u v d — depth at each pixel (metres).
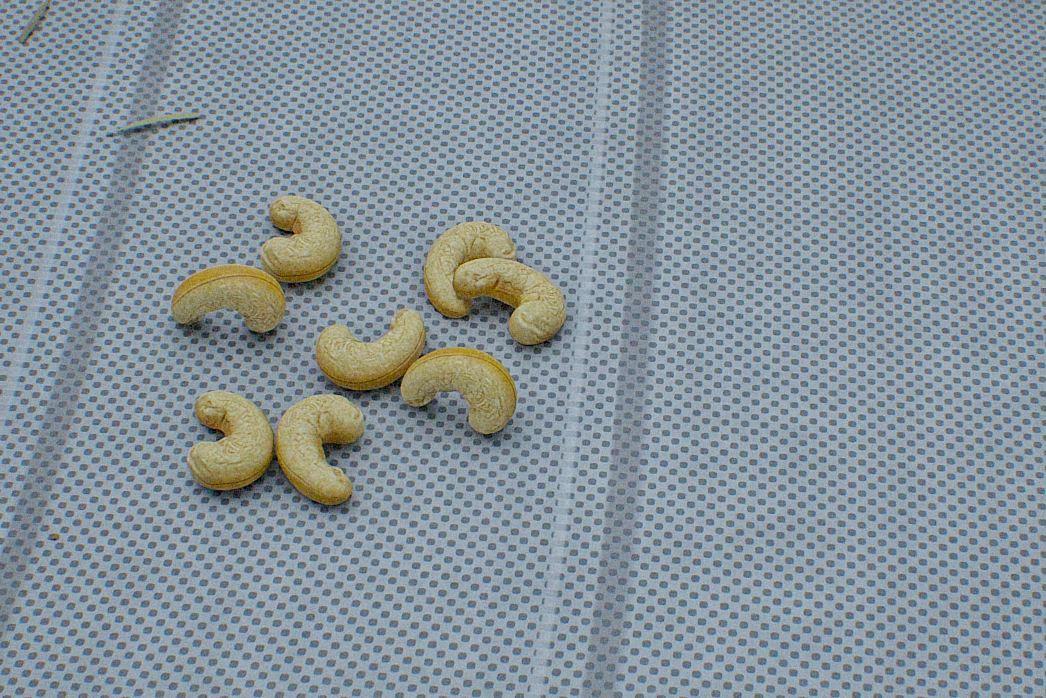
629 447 0.520
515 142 0.591
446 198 0.577
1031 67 0.613
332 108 0.600
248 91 0.605
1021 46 0.620
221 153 0.588
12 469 0.514
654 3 0.631
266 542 0.500
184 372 0.535
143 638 0.482
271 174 0.583
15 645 0.481
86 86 0.606
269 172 0.583
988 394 0.532
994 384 0.534
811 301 0.552
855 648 0.482
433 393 0.521
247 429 0.509
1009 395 0.531
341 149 0.589
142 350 0.540
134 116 0.598
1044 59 0.616
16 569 0.495
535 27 0.624
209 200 0.576
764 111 0.600
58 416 0.525
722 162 0.586
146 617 0.486
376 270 0.559
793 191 0.579
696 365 0.537
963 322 0.548
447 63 0.613
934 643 0.482
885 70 0.612
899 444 0.521
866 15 0.628
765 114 0.599
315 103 0.602
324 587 0.492
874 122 0.597
